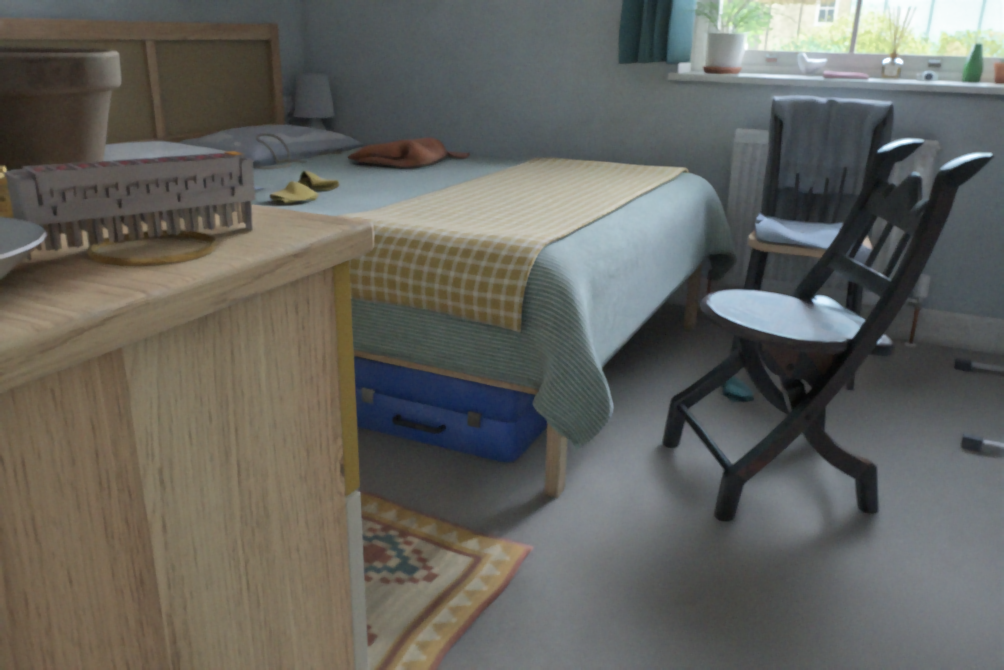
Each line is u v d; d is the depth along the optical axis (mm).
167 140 3186
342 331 549
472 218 2196
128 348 391
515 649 1512
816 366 1868
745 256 3195
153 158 470
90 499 385
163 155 2712
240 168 489
